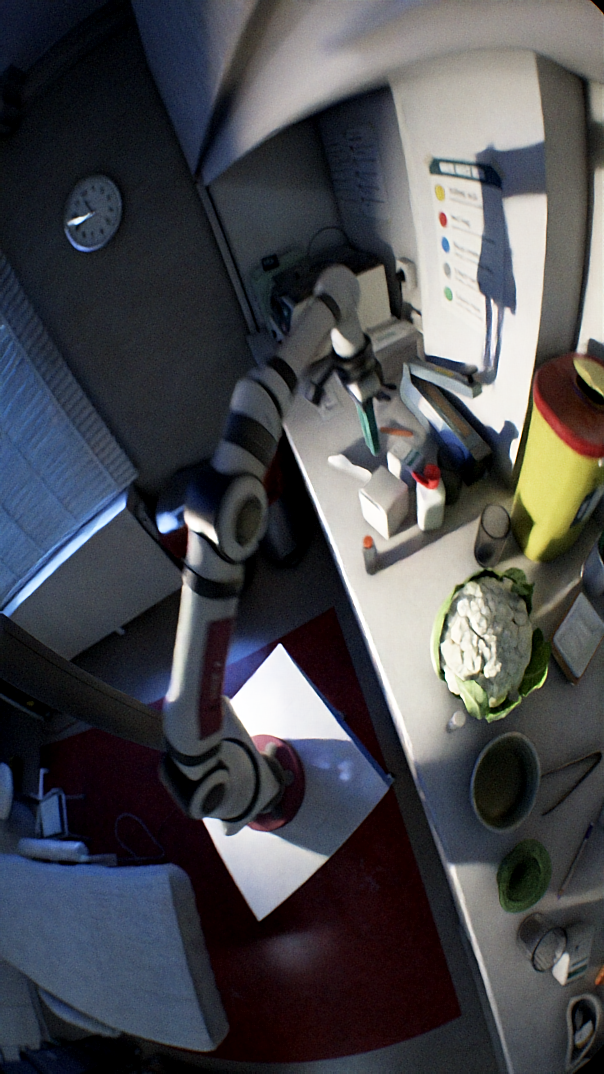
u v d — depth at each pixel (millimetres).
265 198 1044
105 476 1531
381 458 798
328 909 1004
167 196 940
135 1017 406
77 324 1099
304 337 325
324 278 356
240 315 1384
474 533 612
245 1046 630
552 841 283
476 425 673
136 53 480
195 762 318
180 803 327
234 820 414
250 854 524
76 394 1223
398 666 553
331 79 92
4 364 950
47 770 1775
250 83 163
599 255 248
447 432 688
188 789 325
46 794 1588
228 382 1577
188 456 1756
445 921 797
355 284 361
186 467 1794
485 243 390
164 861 1301
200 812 332
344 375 445
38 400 1139
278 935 986
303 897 1065
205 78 171
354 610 1385
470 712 400
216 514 274
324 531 1599
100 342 1199
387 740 1318
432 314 666
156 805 1486
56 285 949
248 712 685
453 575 591
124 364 1313
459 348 620
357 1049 537
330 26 64
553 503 409
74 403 1236
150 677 1931
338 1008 705
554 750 357
